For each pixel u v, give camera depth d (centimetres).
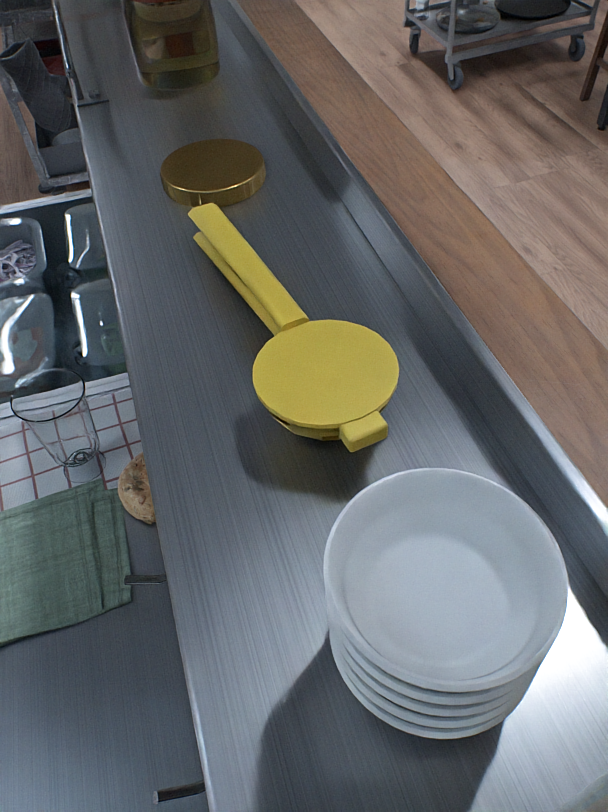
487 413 33.1
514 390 30.8
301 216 46.5
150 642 59.9
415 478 22.4
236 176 47.9
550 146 284.0
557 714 24.4
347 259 42.9
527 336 51.7
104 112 58.5
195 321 39.7
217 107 58.1
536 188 263.7
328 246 44.0
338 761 23.7
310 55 88.8
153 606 62.2
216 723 24.8
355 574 21.9
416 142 72.4
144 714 55.9
